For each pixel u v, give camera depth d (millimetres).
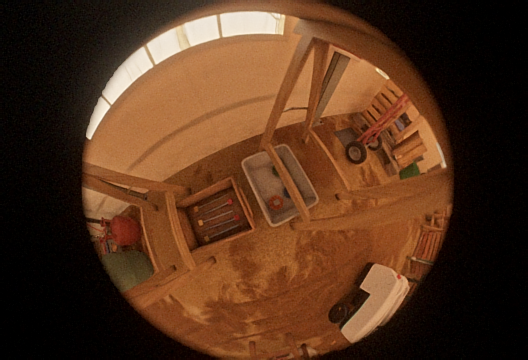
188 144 543
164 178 645
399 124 794
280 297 458
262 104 551
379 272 324
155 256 342
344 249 568
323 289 470
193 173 691
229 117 537
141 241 471
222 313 373
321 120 908
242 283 487
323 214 645
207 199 631
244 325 340
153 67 111
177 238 382
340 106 846
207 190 536
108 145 148
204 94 343
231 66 282
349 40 66
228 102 446
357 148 659
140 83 120
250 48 231
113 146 179
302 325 341
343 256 551
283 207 648
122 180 201
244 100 475
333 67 362
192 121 429
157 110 263
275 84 448
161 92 215
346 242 583
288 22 134
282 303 439
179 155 569
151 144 367
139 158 362
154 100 219
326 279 498
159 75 154
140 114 213
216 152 748
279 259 552
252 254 556
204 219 592
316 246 580
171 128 385
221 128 581
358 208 661
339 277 496
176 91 256
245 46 217
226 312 382
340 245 578
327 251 568
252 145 775
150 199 601
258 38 195
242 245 571
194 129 480
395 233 578
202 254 529
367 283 339
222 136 645
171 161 564
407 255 458
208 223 586
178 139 468
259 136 803
